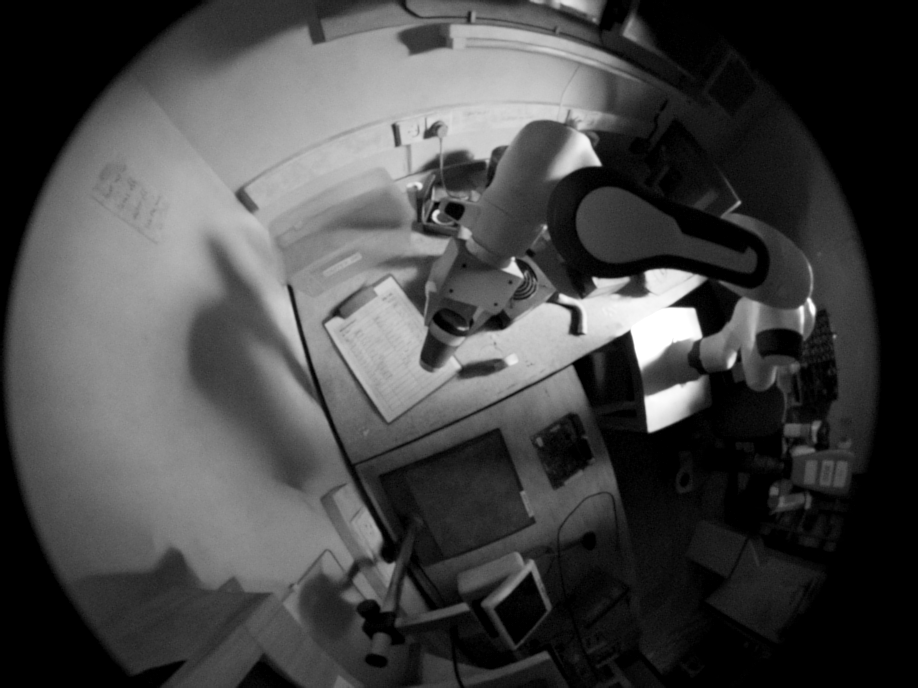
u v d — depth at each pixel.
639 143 0.589
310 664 0.057
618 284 0.537
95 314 0.071
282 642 0.057
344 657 0.172
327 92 0.275
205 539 0.136
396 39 0.193
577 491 0.539
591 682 0.539
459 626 0.442
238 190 0.389
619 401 1.193
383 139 0.449
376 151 0.478
